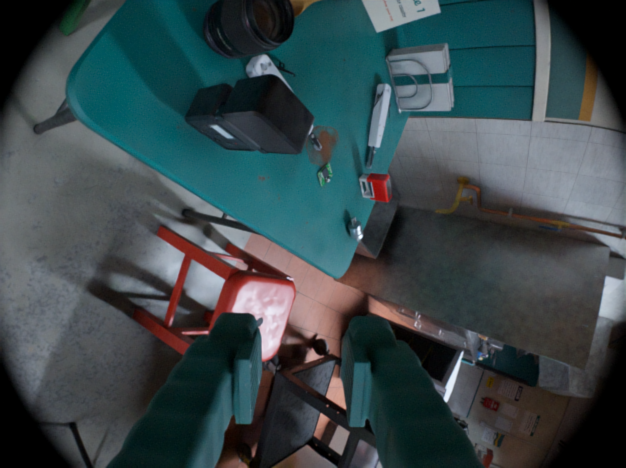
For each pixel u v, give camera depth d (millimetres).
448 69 577
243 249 1356
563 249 1424
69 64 697
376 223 1922
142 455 79
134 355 1040
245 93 237
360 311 2543
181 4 276
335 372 2426
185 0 278
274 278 903
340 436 2453
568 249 1410
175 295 918
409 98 673
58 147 733
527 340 1350
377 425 124
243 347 147
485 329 1473
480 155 1223
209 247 1210
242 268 1376
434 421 100
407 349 155
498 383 5357
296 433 1748
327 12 445
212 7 277
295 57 416
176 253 1099
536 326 1354
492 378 5447
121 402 1025
